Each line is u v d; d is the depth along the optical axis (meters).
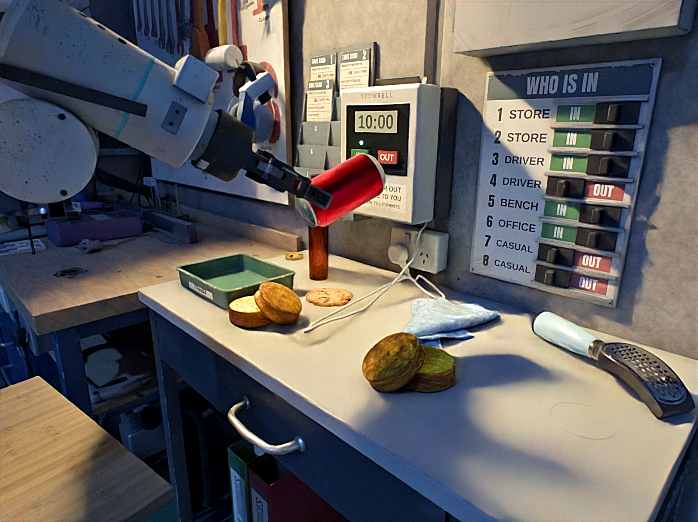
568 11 0.597
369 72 0.937
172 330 0.843
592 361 0.625
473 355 0.639
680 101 0.591
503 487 0.405
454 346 0.665
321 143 1.044
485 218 0.812
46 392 0.610
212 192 1.525
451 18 0.795
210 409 1.819
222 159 0.526
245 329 0.716
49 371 1.382
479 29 0.686
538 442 0.463
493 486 0.406
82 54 0.428
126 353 1.231
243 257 0.991
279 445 0.580
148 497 0.439
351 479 0.527
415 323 0.681
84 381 0.918
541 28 0.624
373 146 0.825
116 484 0.455
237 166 0.535
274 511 0.937
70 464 0.481
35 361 1.350
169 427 0.967
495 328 0.725
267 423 0.646
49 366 1.379
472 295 0.867
